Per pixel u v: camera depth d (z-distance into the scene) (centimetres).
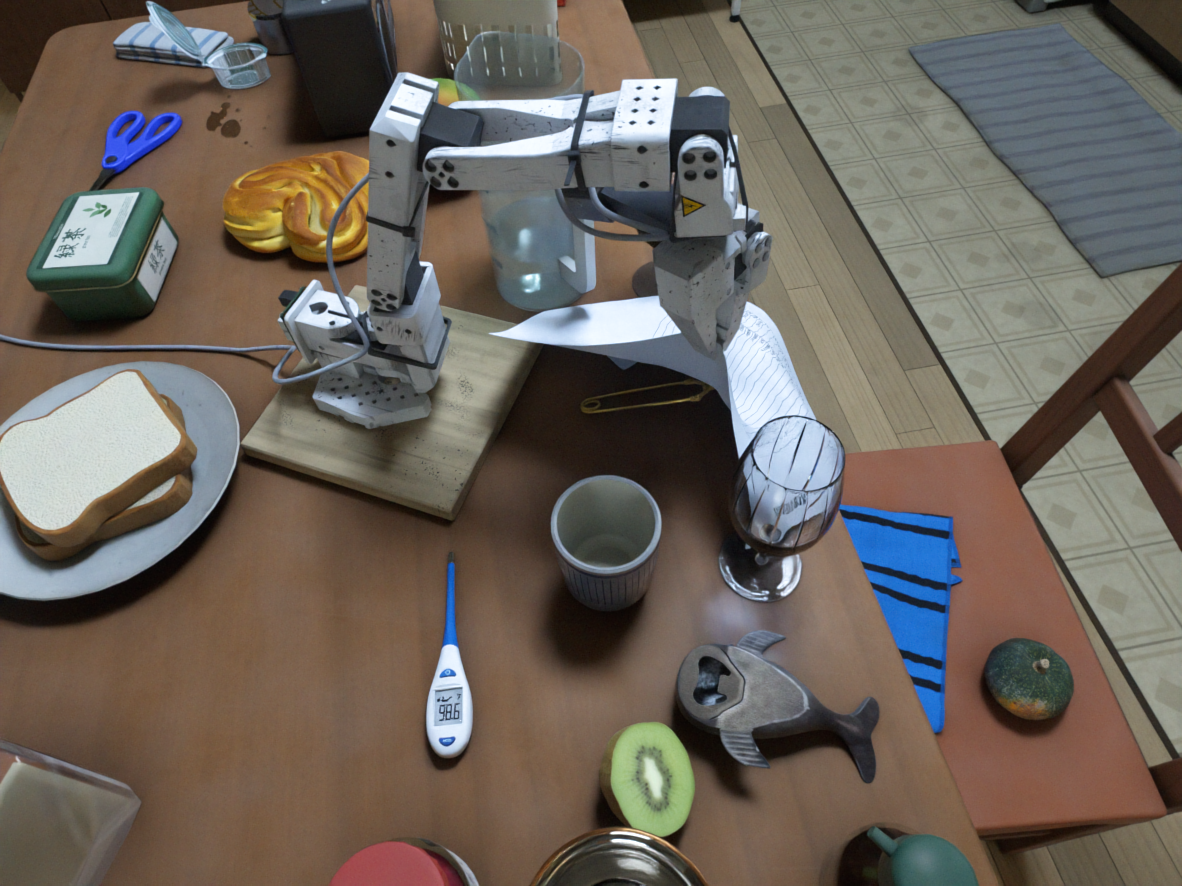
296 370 63.2
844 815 43.8
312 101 80.2
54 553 54.2
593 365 63.8
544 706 48.3
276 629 52.2
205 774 47.1
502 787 45.7
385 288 48.5
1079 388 77.1
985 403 143.6
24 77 205.3
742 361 57.6
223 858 44.4
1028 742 70.3
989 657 72.4
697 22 226.5
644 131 36.8
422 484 56.2
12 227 78.6
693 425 59.8
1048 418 81.4
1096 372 74.9
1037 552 80.7
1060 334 152.0
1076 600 121.3
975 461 87.4
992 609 77.5
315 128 85.5
